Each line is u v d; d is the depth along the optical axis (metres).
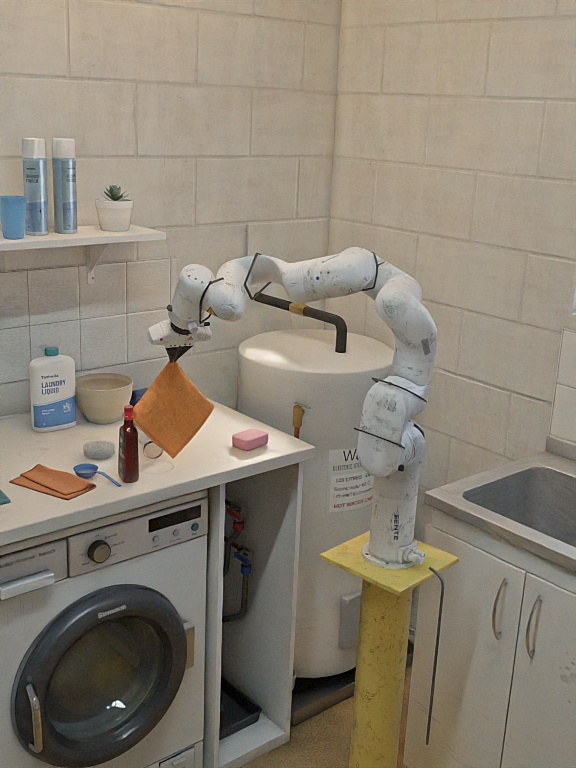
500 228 2.573
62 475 2.096
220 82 2.683
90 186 2.497
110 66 2.448
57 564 2.028
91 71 2.417
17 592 1.949
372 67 2.842
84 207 2.501
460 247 2.691
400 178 2.826
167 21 2.524
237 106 2.742
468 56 2.564
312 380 2.569
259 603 2.641
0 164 2.322
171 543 2.226
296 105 2.885
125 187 2.567
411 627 3.105
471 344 2.717
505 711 2.171
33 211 2.280
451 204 2.692
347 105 2.949
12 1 2.241
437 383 2.843
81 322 2.578
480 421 2.737
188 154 2.673
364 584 2.023
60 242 2.262
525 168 2.481
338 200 3.049
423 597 2.320
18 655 2.026
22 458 2.213
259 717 2.702
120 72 2.471
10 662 2.017
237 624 2.747
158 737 2.366
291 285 1.853
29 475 2.098
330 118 2.988
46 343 2.524
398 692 2.077
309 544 2.719
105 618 2.100
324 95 2.948
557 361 2.500
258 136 2.820
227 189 2.794
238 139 2.774
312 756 2.603
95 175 2.499
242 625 2.727
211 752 2.478
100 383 2.554
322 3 2.851
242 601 2.648
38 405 2.359
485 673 2.200
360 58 2.874
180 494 2.121
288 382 2.588
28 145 2.235
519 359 2.594
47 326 2.514
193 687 2.403
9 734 2.063
